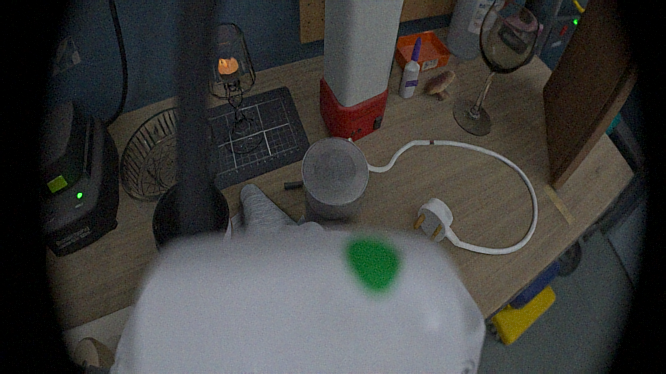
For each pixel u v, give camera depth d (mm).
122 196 340
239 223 335
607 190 417
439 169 407
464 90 507
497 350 1080
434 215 329
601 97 323
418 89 496
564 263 1292
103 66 357
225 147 391
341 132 396
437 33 602
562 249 355
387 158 409
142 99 418
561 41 732
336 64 346
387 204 369
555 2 631
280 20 449
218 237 56
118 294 280
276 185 370
